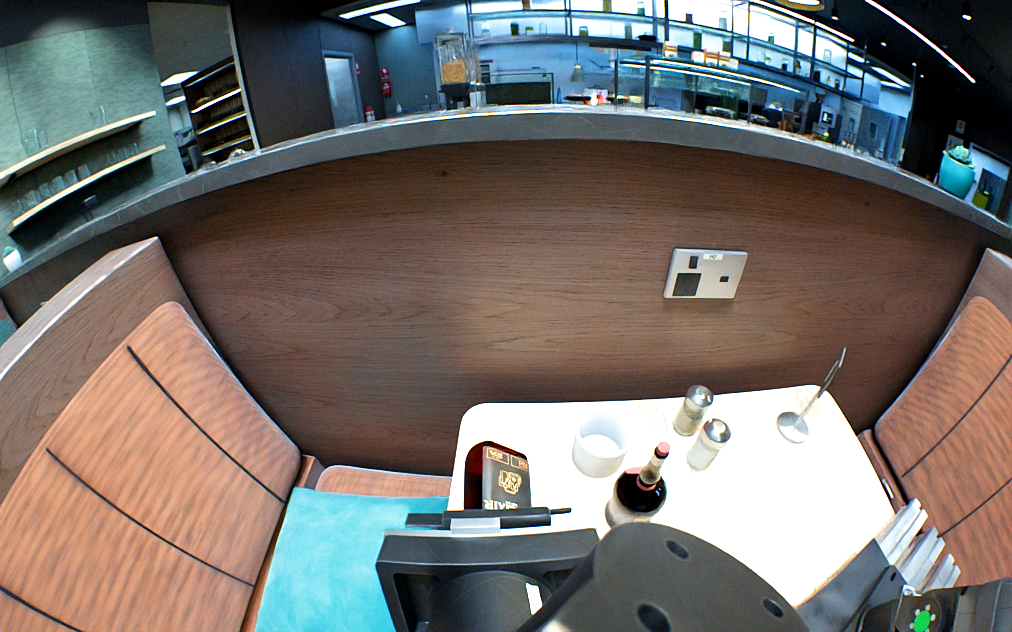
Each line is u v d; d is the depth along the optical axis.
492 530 0.140
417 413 0.647
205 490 0.438
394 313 0.500
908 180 0.238
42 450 0.190
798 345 0.471
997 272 0.200
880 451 0.532
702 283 0.415
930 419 0.372
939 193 0.224
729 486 0.372
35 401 0.194
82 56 0.811
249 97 2.559
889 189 0.275
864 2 1.335
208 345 0.523
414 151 0.355
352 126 0.401
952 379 0.324
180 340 0.456
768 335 0.465
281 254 0.449
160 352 0.412
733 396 0.490
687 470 0.405
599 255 0.416
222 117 3.055
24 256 0.796
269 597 0.423
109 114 1.183
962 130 1.758
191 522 0.389
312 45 3.354
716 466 0.400
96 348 0.301
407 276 0.458
